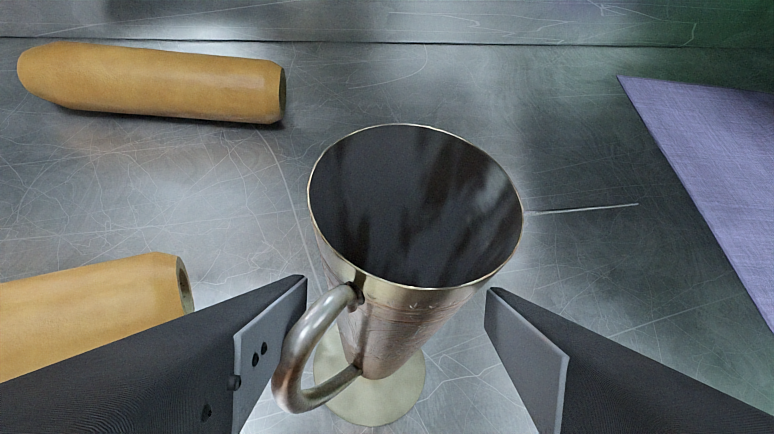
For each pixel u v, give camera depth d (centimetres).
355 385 22.7
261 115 32.6
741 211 36.3
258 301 9.0
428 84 42.3
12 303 18.5
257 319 8.0
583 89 45.6
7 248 25.5
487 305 12.3
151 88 30.8
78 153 30.9
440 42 47.4
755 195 37.9
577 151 38.7
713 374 26.4
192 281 25.7
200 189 30.2
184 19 39.9
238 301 8.9
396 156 15.5
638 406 5.1
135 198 29.0
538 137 39.2
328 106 38.0
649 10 49.7
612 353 6.9
